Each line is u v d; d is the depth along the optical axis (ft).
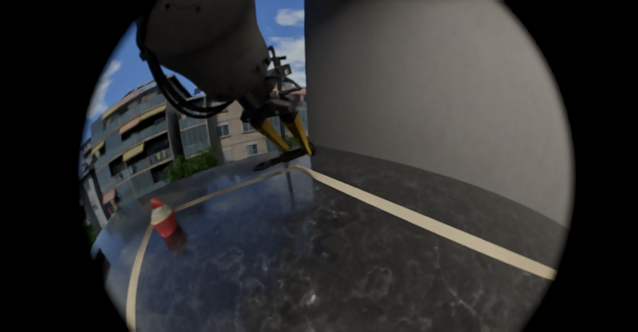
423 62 1.331
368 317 0.288
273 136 0.850
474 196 0.787
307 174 1.392
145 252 0.292
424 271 0.398
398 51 1.529
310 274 0.459
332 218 0.773
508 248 0.263
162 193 1.042
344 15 1.800
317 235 0.657
